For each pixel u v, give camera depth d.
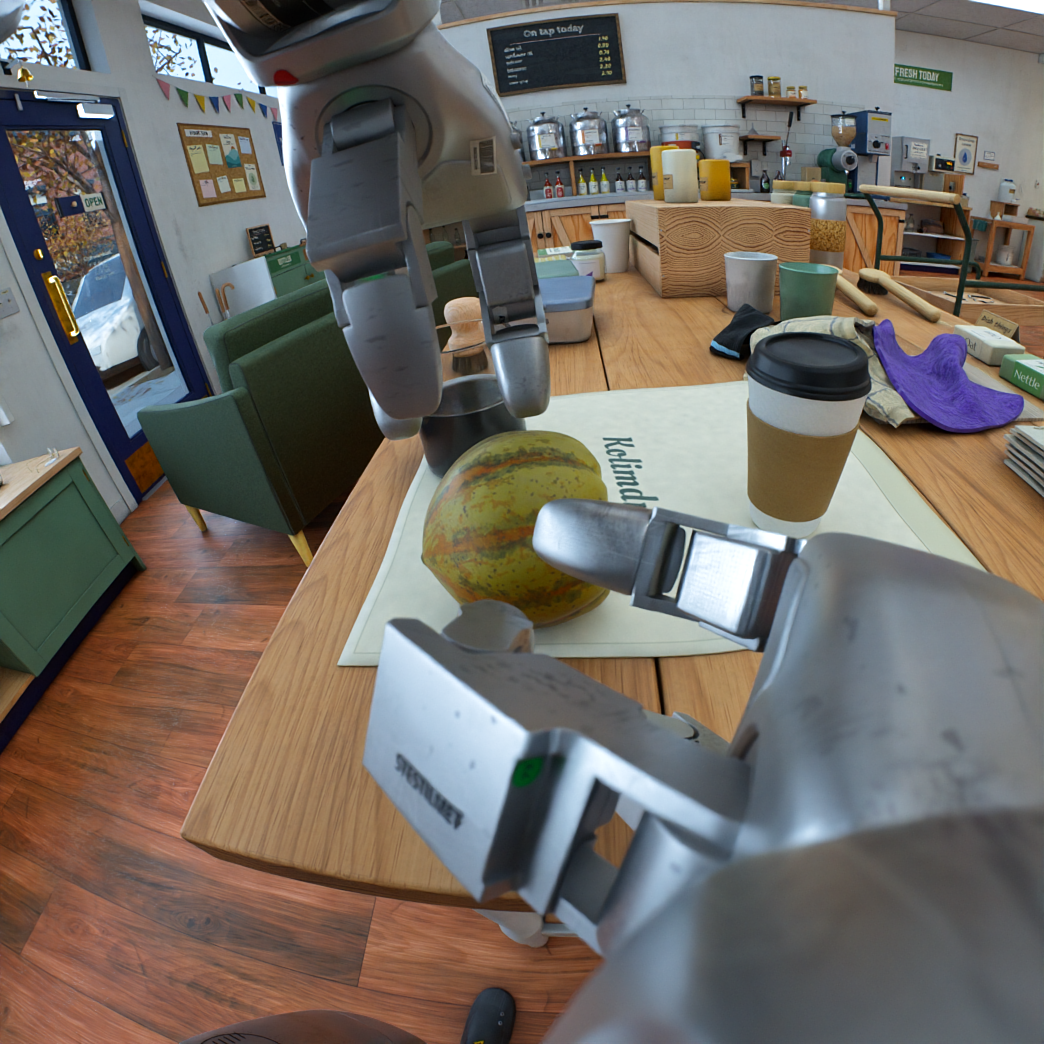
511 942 0.651
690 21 2.264
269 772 0.186
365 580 0.287
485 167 0.144
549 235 2.729
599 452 0.369
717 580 0.105
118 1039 0.469
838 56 2.229
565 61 2.512
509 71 2.576
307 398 1.419
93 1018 0.489
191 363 2.610
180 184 2.324
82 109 1.499
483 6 3.413
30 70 1.218
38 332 1.545
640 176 2.767
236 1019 0.529
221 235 2.786
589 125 2.561
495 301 0.191
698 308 0.682
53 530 1.263
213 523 1.900
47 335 1.583
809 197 0.817
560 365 0.536
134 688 1.185
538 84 2.622
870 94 2.337
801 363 0.201
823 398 0.197
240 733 0.204
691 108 2.621
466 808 0.053
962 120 3.899
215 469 1.450
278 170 3.373
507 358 0.198
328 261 0.110
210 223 2.658
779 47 2.274
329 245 0.106
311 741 0.199
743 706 0.187
